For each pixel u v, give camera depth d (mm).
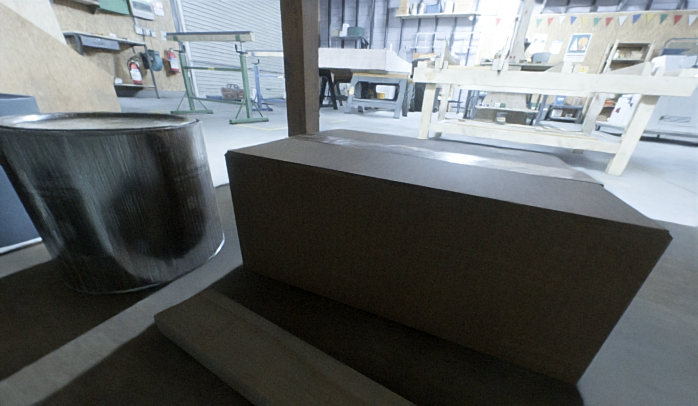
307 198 226
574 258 165
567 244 163
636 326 261
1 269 272
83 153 200
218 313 216
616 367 218
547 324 188
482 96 4127
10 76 994
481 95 4137
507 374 206
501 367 211
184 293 259
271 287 276
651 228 147
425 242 199
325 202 220
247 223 266
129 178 222
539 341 196
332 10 8303
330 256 241
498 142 2531
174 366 193
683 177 1661
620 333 252
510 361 212
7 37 969
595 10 5917
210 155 1349
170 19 4745
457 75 1704
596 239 156
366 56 4109
